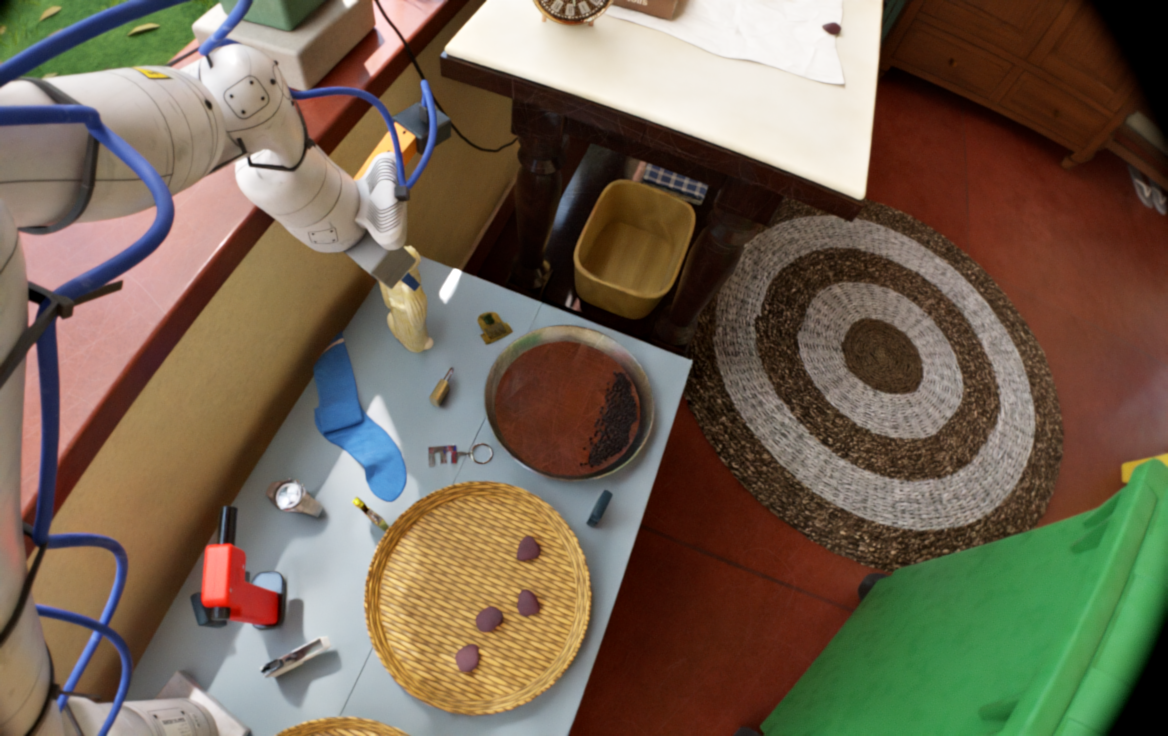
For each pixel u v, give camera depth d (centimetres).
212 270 57.8
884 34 187.2
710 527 129.1
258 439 82.2
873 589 110.3
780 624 120.8
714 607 121.3
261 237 65.8
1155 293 181.5
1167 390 161.4
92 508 54.3
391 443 77.0
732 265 98.4
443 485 75.4
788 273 162.8
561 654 66.7
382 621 66.9
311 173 43.5
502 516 73.9
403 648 65.9
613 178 147.0
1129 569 52.1
